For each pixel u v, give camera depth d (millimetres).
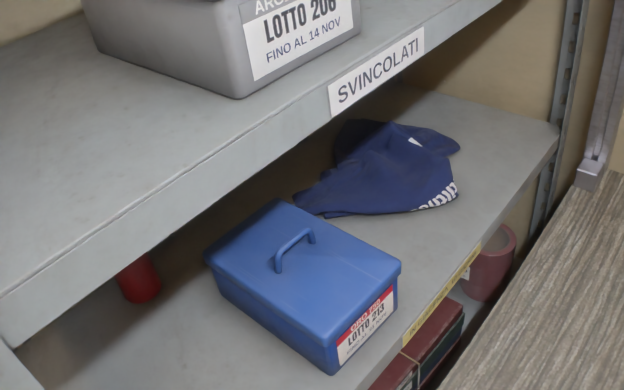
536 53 884
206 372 584
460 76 1027
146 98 341
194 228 798
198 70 329
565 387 538
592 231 721
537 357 574
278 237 631
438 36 420
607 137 761
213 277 708
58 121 334
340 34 363
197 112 313
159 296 691
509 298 650
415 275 662
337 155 877
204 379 576
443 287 647
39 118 343
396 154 835
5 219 250
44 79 404
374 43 364
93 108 342
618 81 703
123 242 250
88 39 473
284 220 655
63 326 665
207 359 598
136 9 344
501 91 979
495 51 940
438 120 957
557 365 562
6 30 524
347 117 1009
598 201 770
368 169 810
